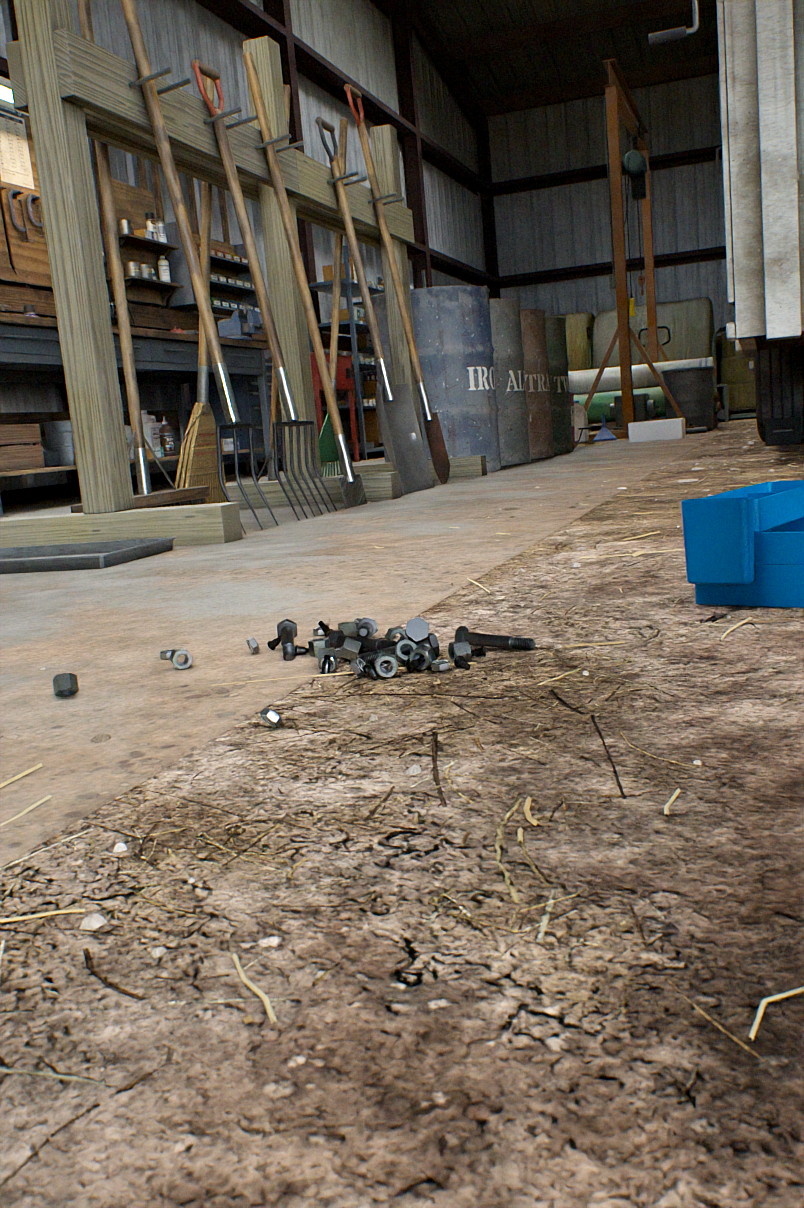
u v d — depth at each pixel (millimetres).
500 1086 349
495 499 3067
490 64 15070
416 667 959
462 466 4589
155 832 611
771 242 3138
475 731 757
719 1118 323
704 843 528
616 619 1124
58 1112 356
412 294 4757
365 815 609
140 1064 379
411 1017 394
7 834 624
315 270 9869
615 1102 335
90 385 2463
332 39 10959
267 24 9105
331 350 4378
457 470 4600
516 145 16133
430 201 13978
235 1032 395
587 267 15923
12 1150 338
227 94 8766
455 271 14920
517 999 400
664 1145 314
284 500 3624
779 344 4534
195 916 496
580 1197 296
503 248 16477
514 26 14180
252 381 7478
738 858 507
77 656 1175
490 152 16275
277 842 579
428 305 4753
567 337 14593
